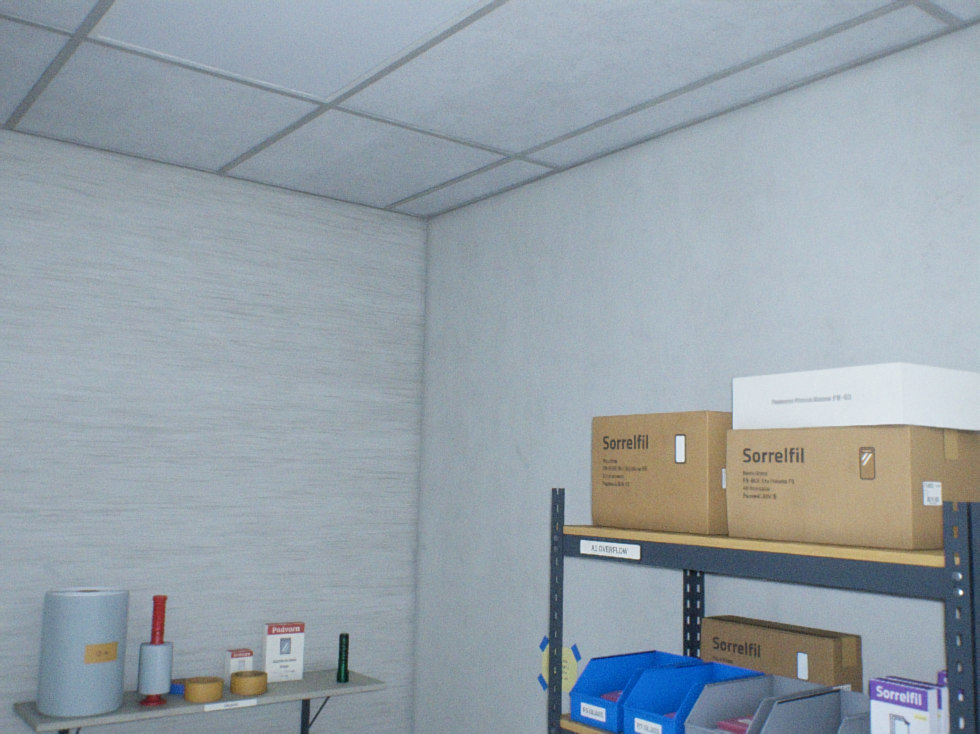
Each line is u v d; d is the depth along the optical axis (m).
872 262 2.105
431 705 3.260
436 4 1.950
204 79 2.358
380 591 3.315
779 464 1.747
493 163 2.923
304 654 3.131
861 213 2.138
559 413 2.878
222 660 2.969
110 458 2.821
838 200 2.187
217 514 2.997
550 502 2.874
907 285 2.036
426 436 3.434
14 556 2.649
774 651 2.029
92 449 2.793
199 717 2.913
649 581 2.534
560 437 2.865
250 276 3.127
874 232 2.108
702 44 2.105
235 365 3.072
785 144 2.317
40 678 2.539
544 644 2.835
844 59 2.160
